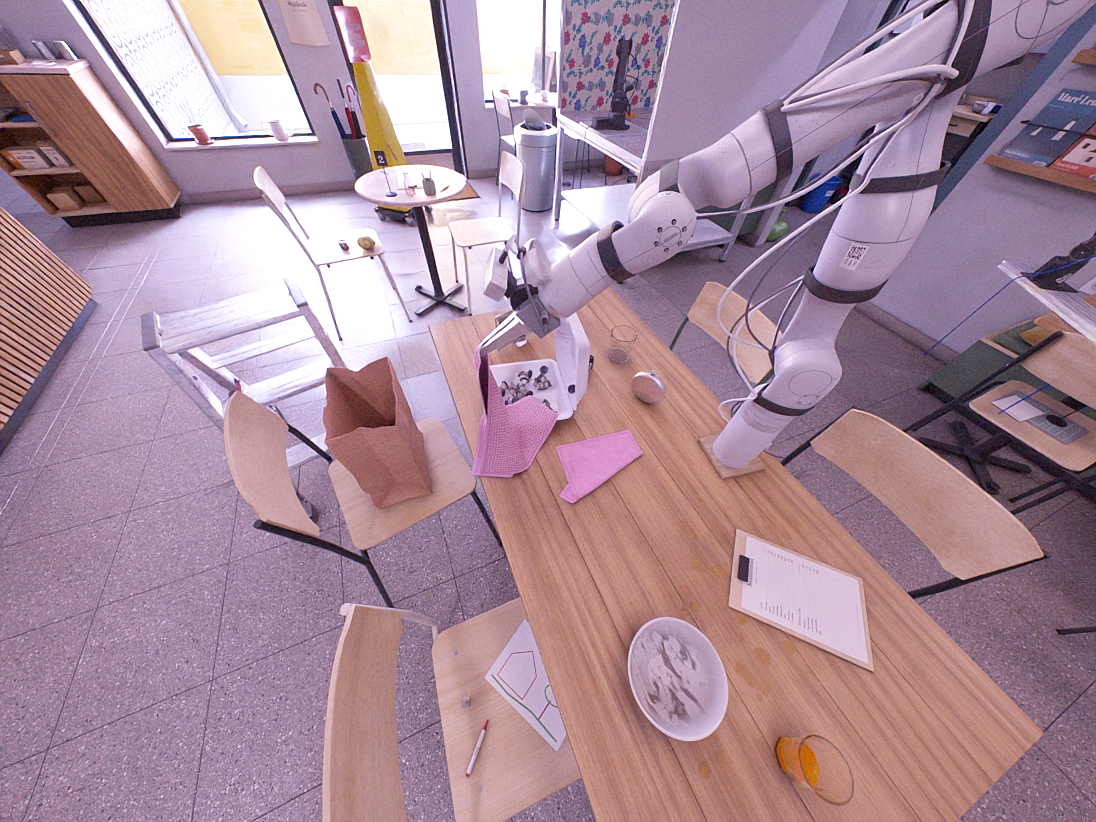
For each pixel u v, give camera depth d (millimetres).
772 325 1070
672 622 561
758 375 1115
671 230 392
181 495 1500
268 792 971
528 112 3076
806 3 1813
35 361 1800
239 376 1951
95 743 1020
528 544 692
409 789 983
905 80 303
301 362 2041
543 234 3235
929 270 2221
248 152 3227
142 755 1008
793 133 343
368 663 561
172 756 1008
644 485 785
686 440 870
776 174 371
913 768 512
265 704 1085
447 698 761
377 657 586
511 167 2072
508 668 797
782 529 733
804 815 477
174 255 2730
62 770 985
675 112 1943
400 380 1981
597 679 560
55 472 1546
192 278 2541
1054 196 1745
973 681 581
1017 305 1944
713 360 2199
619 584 652
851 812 481
